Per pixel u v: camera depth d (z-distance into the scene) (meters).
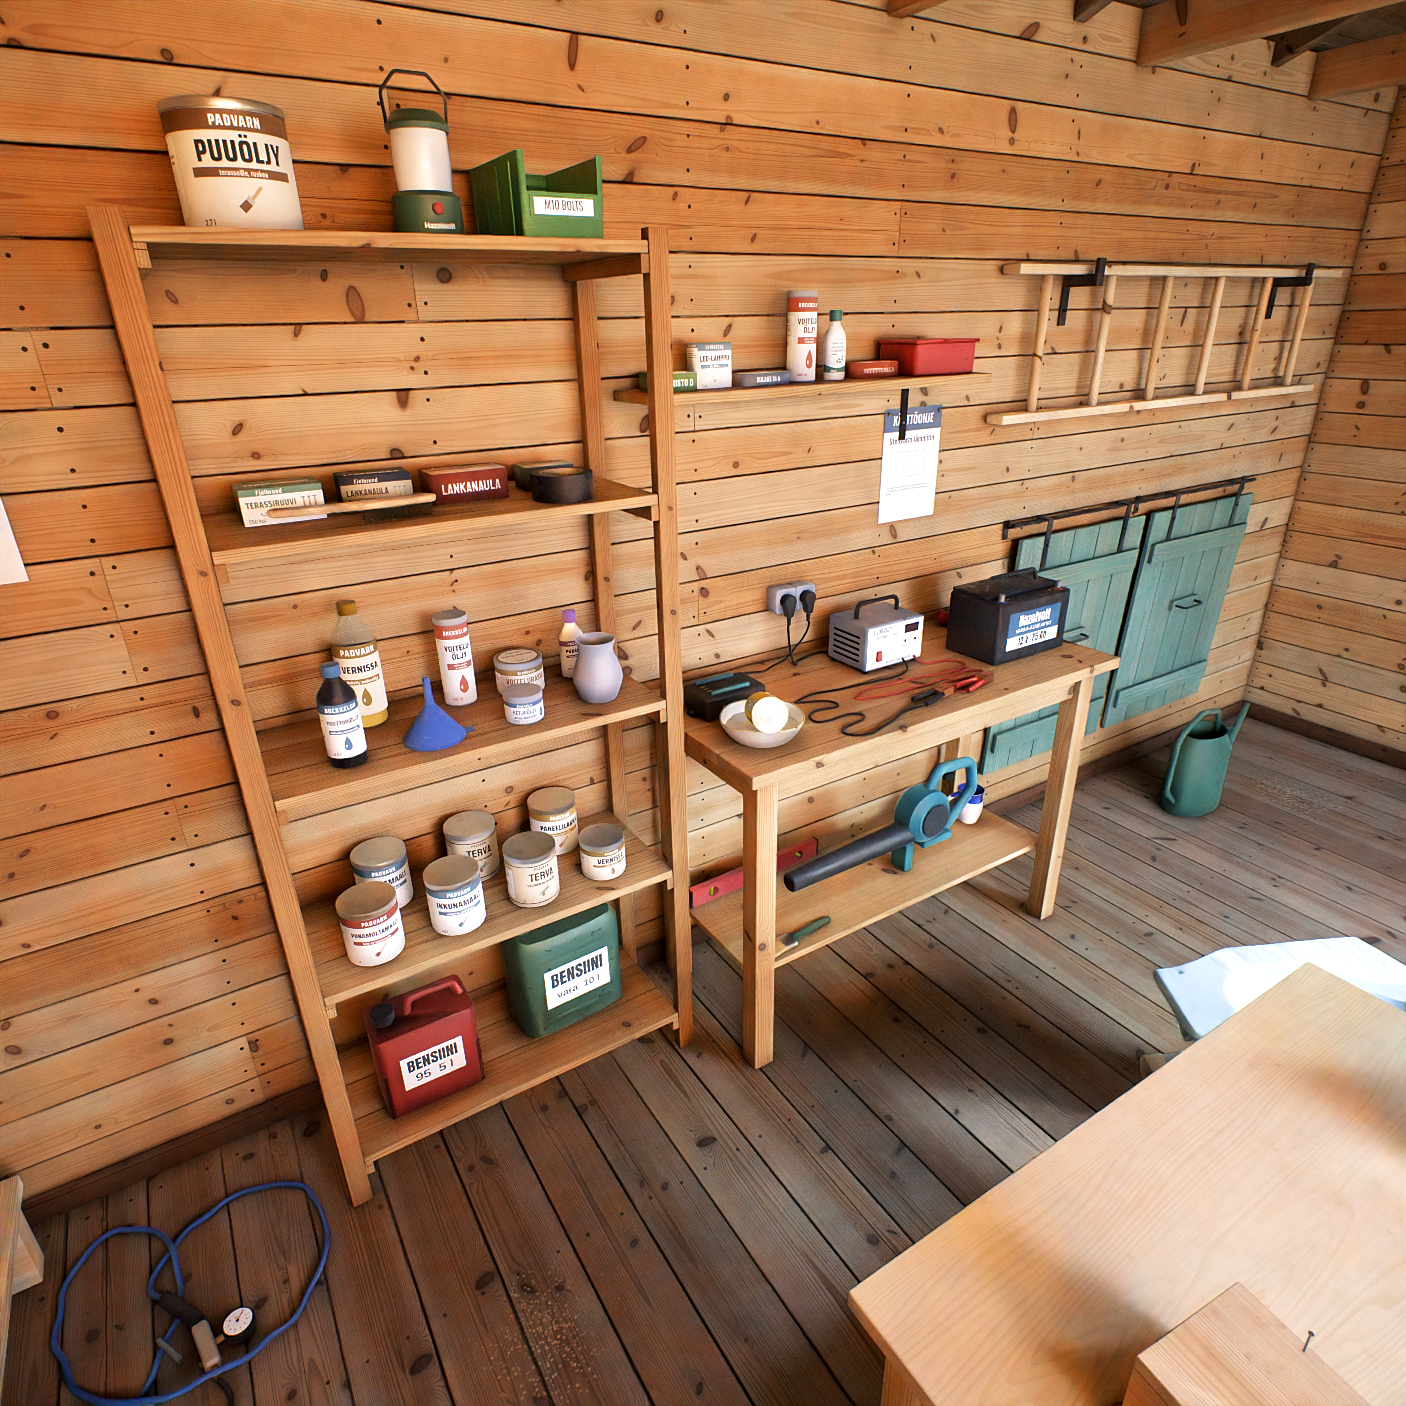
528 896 1.858
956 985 2.403
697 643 2.221
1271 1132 1.192
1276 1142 1.178
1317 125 2.849
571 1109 2.049
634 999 2.209
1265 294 2.917
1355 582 3.471
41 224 1.309
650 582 2.086
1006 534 2.699
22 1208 1.779
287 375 1.544
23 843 1.572
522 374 1.761
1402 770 3.466
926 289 2.229
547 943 2.008
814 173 1.954
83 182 1.318
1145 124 2.441
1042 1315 0.980
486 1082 1.976
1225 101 2.580
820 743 1.885
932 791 2.423
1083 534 2.824
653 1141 1.965
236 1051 1.926
